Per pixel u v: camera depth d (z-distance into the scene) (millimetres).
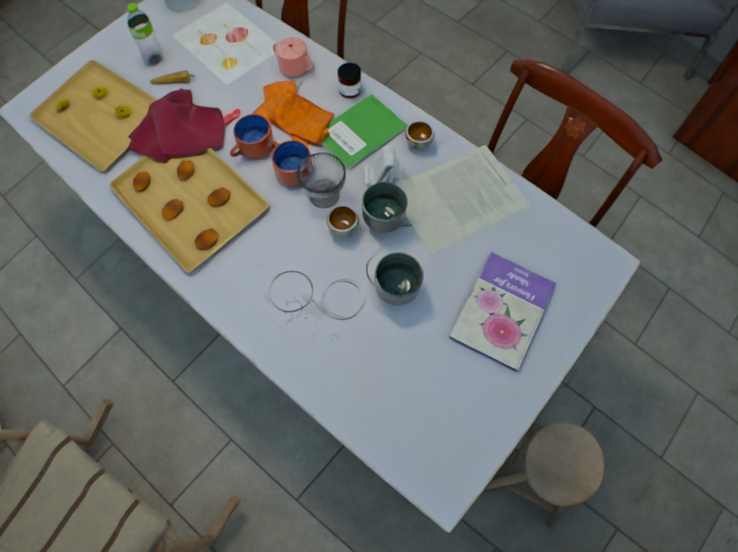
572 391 1901
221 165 1400
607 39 2635
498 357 1195
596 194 2244
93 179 1385
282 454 1796
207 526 1691
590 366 1940
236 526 1695
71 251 2087
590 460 1500
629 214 2208
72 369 1891
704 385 1912
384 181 1368
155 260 1292
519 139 2350
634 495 1751
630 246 2146
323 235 1328
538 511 1732
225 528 1691
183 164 1397
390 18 2645
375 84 1529
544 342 1228
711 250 2148
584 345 1227
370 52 2543
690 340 1985
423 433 1141
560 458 1503
